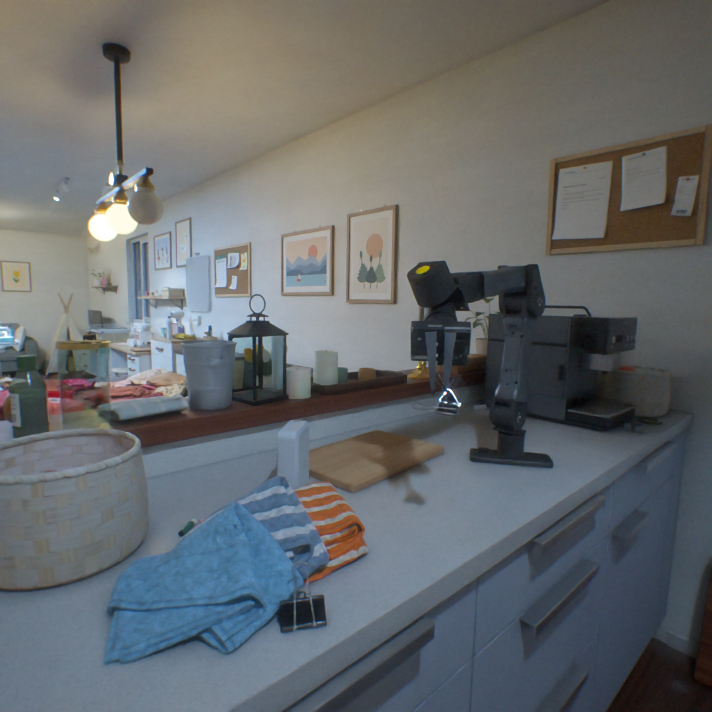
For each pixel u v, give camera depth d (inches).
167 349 169.50
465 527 29.51
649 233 64.66
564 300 74.92
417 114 95.12
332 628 20.05
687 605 64.27
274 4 68.91
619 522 46.08
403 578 23.87
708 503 61.73
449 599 25.84
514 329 40.68
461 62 84.93
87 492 22.70
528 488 35.94
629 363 68.16
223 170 158.60
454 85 87.85
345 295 116.25
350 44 79.59
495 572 29.21
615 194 67.63
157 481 36.16
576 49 70.65
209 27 74.94
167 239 205.59
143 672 17.37
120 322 274.08
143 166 154.26
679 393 63.54
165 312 214.43
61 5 69.26
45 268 313.88
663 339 64.60
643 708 55.54
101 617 20.38
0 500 21.17
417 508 32.23
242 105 105.31
